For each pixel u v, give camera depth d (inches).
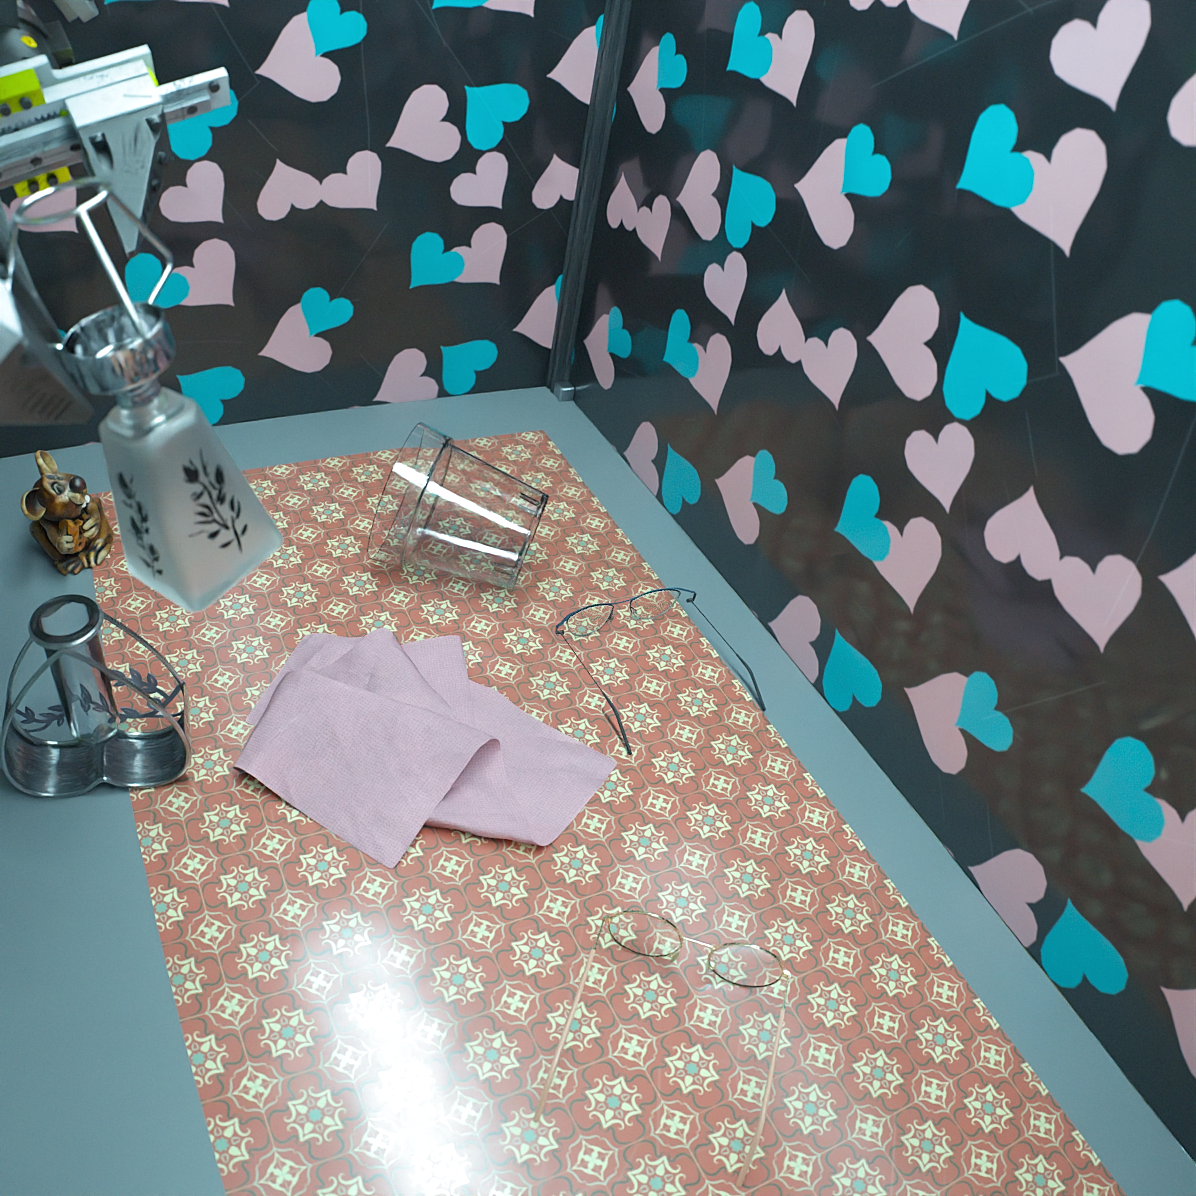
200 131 32.55
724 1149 21.80
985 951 27.08
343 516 37.32
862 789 31.16
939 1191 21.55
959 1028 25.04
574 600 35.79
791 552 34.18
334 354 41.14
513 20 34.87
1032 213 22.58
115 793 26.40
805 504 32.99
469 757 27.93
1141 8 18.70
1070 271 22.03
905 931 27.23
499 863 26.97
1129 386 21.32
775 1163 21.68
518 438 43.36
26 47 16.30
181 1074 20.99
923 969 26.34
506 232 40.97
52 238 32.48
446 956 24.57
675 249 36.71
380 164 36.51
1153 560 21.66
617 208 39.78
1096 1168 22.34
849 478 30.78
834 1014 24.94
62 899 23.65
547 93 37.50
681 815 29.24
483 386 45.73
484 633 33.75
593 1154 21.29
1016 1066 24.34
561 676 32.81
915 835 30.03
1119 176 20.23
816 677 34.23
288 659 31.26
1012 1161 22.30
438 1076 22.13
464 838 27.40
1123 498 22.09
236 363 39.29
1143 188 19.79
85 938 23.00
